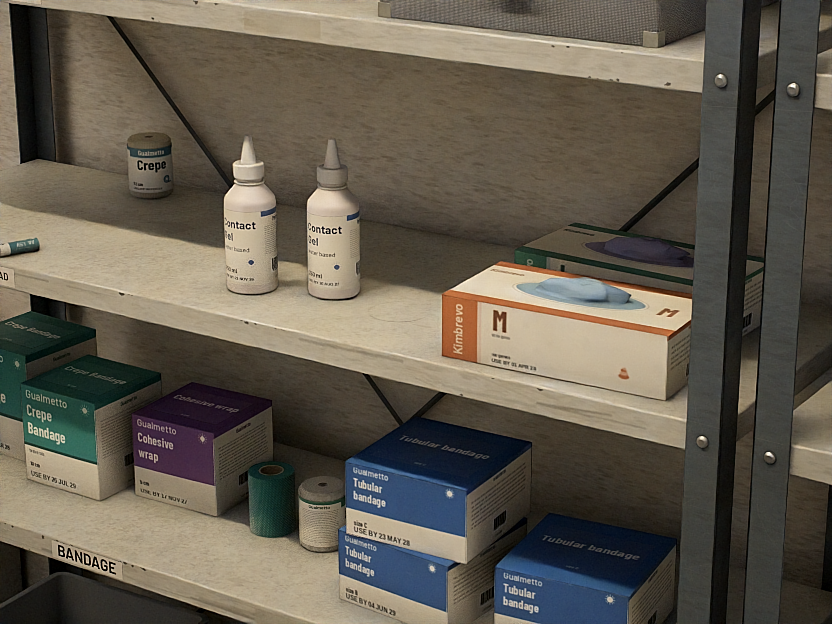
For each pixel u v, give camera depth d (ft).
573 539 6.713
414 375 6.174
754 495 5.577
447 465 6.635
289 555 7.224
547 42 5.563
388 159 7.621
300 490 7.216
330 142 6.591
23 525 7.477
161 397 7.897
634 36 5.482
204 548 7.281
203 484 7.529
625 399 5.809
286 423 8.316
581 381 5.924
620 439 7.373
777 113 5.208
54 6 6.609
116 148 8.429
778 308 5.368
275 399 8.314
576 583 6.398
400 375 6.206
